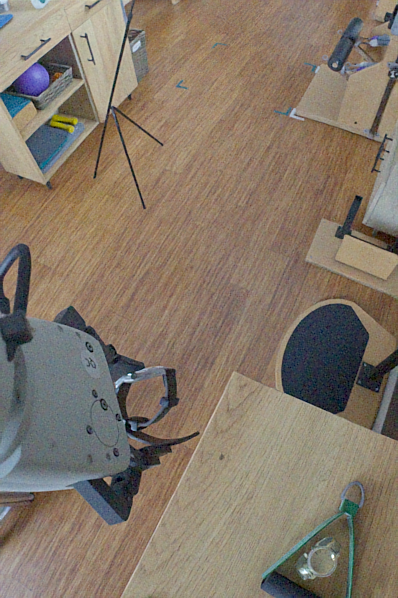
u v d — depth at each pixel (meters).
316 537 0.500
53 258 1.780
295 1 2.827
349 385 1.434
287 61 2.411
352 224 1.787
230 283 1.677
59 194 1.959
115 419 0.239
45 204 1.935
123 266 1.740
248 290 1.658
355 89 1.826
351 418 1.381
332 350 1.499
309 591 0.455
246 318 1.603
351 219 1.607
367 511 0.510
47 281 1.726
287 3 2.813
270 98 2.228
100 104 1.977
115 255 1.768
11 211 1.930
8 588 1.174
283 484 0.535
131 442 1.402
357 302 1.610
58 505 1.304
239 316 1.608
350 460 0.544
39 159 1.848
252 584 0.476
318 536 0.500
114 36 1.822
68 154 1.950
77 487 0.210
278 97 2.230
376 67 1.673
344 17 2.690
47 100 1.683
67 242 1.817
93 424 0.213
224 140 2.071
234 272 1.699
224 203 1.870
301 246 1.744
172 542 0.506
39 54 1.460
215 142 2.066
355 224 1.787
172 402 0.300
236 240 1.772
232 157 2.008
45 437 0.174
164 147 2.068
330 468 0.541
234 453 0.559
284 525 0.510
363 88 1.800
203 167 1.984
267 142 2.051
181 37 2.610
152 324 1.610
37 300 1.685
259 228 1.796
